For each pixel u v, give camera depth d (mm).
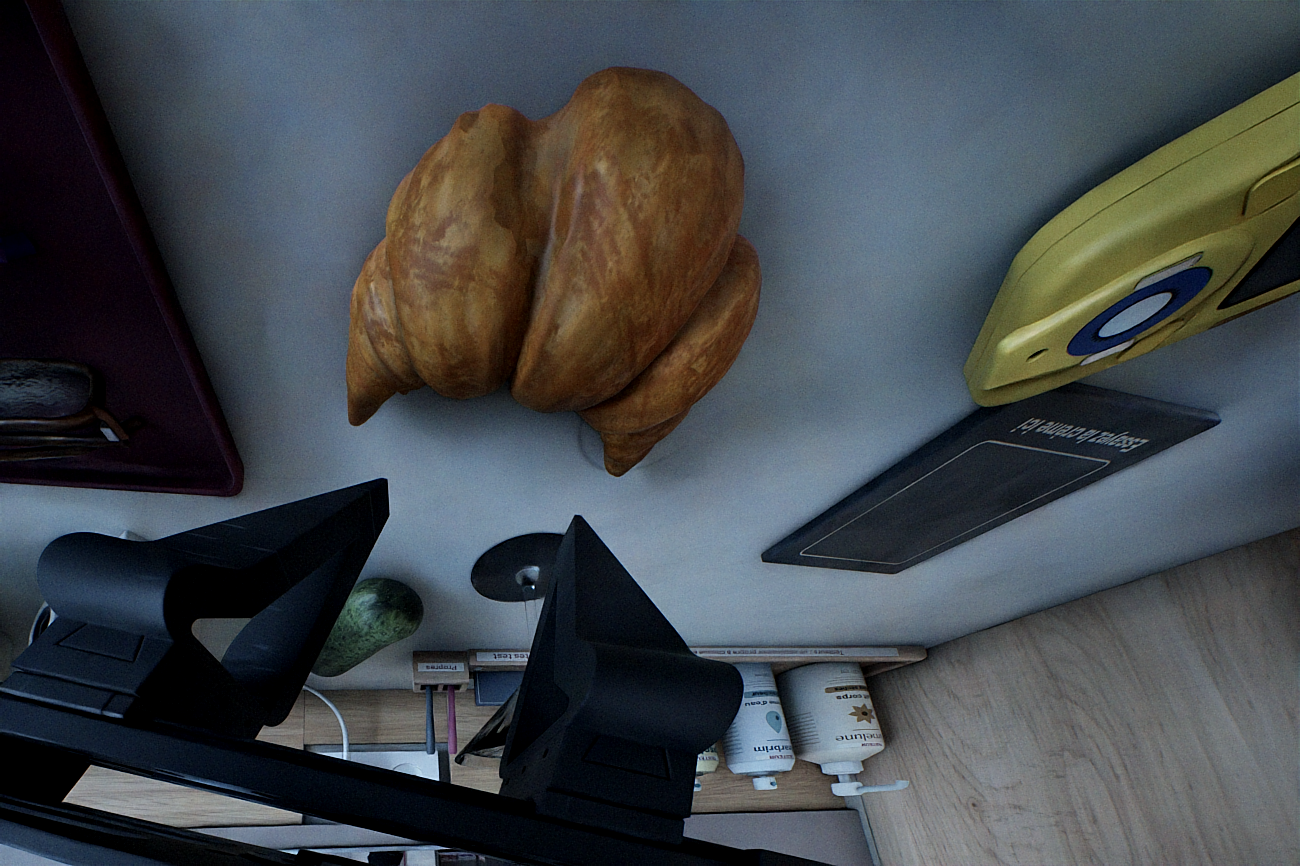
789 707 463
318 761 58
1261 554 261
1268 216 97
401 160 101
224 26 84
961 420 173
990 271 125
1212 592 277
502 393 158
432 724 408
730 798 503
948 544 246
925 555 256
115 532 226
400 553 251
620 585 73
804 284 127
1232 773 272
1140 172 99
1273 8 85
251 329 135
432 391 156
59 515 213
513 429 172
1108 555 273
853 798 502
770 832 484
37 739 54
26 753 74
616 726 54
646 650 56
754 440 181
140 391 150
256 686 95
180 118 94
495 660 393
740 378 154
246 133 97
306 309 130
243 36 85
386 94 92
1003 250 121
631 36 86
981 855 392
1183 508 230
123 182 98
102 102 92
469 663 392
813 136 99
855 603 328
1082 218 105
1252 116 91
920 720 435
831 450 187
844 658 410
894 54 89
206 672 69
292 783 53
